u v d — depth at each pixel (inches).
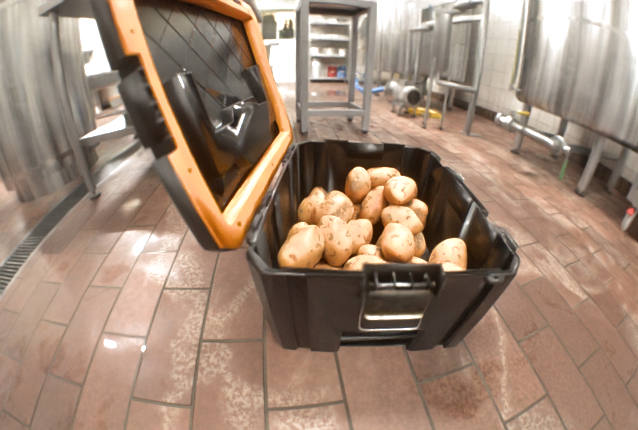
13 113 18.90
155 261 19.77
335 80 194.95
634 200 21.01
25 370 7.35
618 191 39.90
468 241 14.72
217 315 15.92
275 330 12.95
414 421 10.12
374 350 14.22
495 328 14.71
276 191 14.77
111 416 8.09
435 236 20.98
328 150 24.29
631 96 18.70
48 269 16.27
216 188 11.12
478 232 13.52
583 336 12.12
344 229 16.71
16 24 12.10
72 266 17.44
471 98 57.31
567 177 42.97
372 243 22.77
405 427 9.89
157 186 32.27
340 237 16.36
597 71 22.23
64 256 18.34
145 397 9.90
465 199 15.91
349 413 10.81
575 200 32.86
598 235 23.61
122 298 15.74
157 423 8.79
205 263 20.17
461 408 10.32
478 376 11.87
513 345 13.24
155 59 7.40
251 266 10.25
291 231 17.70
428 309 10.90
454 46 79.31
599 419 6.16
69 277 16.19
